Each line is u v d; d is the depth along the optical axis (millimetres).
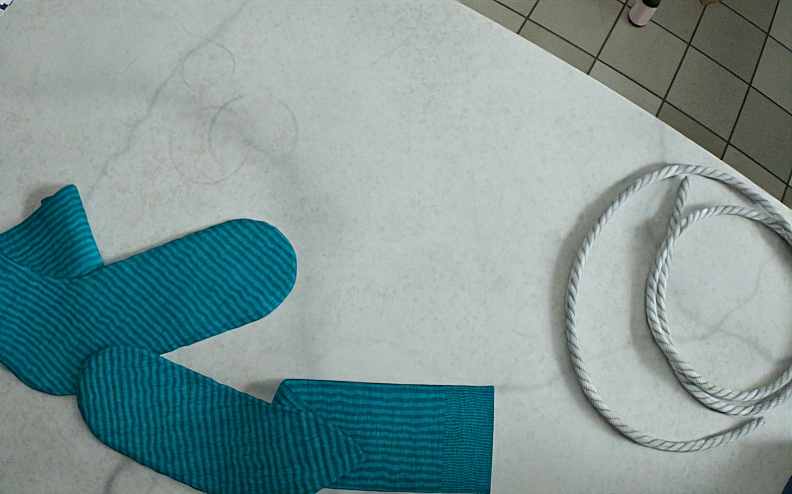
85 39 538
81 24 542
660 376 486
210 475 457
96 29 541
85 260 481
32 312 475
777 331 496
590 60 1547
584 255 497
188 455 460
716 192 521
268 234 498
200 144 518
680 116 1522
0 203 504
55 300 478
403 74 536
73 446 463
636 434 468
